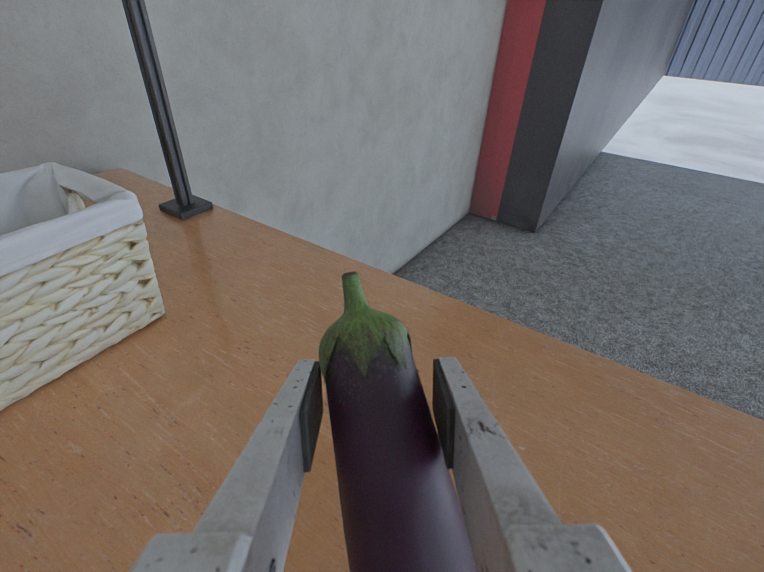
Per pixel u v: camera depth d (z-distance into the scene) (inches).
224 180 42.35
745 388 62.79
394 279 20.68
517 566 2.44
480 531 3.46
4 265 11.75
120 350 15.85
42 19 26.42
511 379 15.46
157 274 20.18
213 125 39.10
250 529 2.85
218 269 20.77
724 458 13.06
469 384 4.90
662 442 13.45
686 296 82.72
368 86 56.34
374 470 4.64
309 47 45.36
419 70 65.57
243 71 39.69
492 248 95.77
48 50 27.20
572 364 16.25
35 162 28.77
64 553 10.12
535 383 15.34
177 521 10.83
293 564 10.13
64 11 27.17
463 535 4.82
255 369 15.34
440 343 16.93
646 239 102.89
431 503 4.64
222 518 2.95
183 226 24.40
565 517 11.34
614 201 122.70
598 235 103.62
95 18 28.67
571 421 13.99
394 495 4.57
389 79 59.77
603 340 70.59
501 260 91.41
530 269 88.78
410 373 5.14
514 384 15.26
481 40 80.19
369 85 56.44
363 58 53.43
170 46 33.39
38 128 28.23
